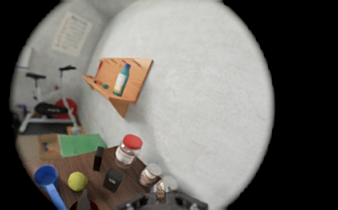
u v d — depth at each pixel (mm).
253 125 190
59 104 1090
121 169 377
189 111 372
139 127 547
